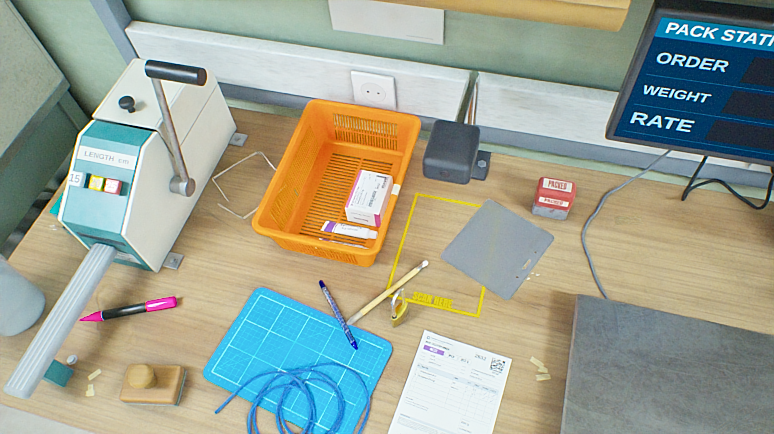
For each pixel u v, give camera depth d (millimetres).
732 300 955
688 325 889
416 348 942
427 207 1090
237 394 914
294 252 1054
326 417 887
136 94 1008
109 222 940
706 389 835
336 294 1003
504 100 1039
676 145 809
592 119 1020
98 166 952
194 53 1163
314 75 1121
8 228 1359
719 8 642
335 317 979
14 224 1373
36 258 1079
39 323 1006
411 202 1098
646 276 987
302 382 915
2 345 987
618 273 993
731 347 866
